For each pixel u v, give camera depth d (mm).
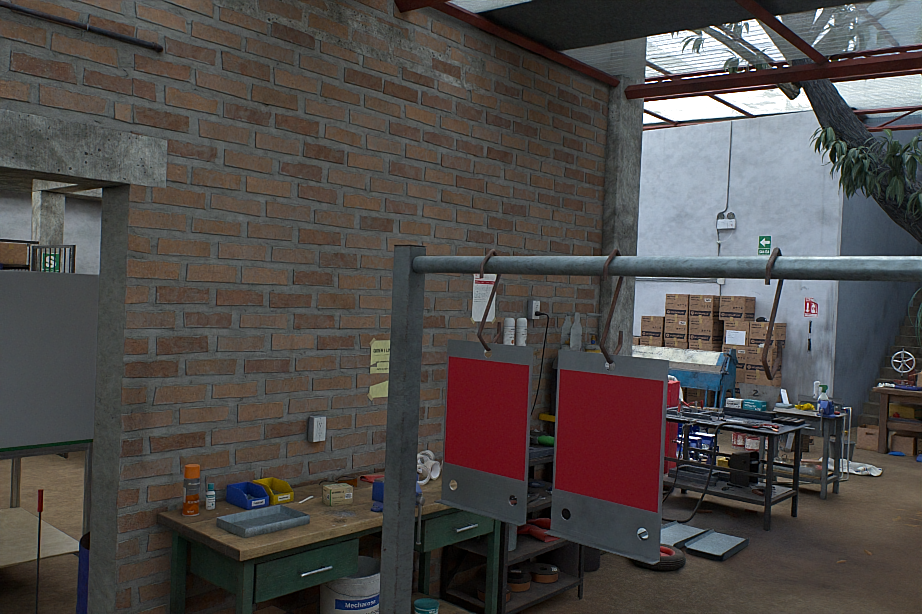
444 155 4406
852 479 8608
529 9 4348
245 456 3533
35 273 4313
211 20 3319
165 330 3228
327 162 3805
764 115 12426
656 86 5443
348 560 3246
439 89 4352
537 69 5005
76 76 2921
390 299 4147
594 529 1076
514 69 4839
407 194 4206
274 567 2974
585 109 5437
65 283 4431
